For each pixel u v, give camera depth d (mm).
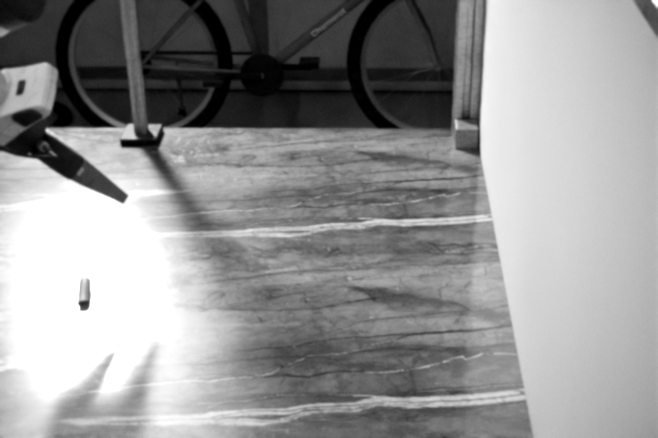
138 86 1722
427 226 1506
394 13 4049
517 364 1227
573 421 893
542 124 1069
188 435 1130
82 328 1303
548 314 1025
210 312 1329
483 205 1557
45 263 1436
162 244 1475
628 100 705
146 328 1301
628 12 707
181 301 1351
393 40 4100
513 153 1293
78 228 1517
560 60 967
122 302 1351
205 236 1492
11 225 1528
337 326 1298
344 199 1580
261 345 1267
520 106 1233
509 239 1327
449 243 1465
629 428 697
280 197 1588
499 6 1451
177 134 1788
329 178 1639
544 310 1049
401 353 1249
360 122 3961
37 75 1204
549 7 1030
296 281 1387
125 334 1291
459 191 1596
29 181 1647
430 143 1742
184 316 1322
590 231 827
